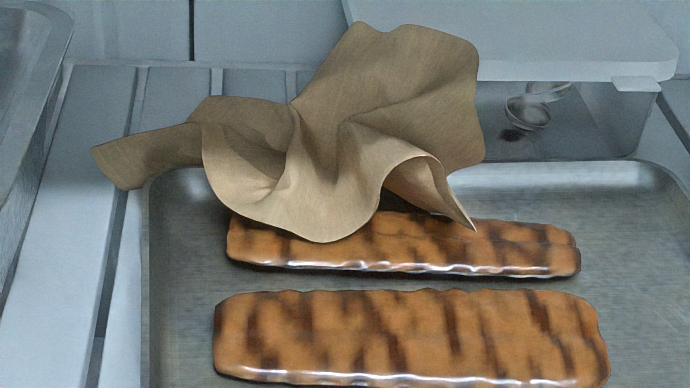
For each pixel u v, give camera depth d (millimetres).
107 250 684
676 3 894
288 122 792
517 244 663
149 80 852
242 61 893
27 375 573
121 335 603
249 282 647
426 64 714
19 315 612
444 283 658
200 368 583
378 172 640
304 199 678
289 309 598
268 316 595
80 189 720
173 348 593
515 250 658
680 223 717
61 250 664
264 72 875
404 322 599
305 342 582
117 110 810
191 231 686
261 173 698
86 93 828
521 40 750
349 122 689
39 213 695
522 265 648
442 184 641
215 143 675
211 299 632
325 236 653
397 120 690
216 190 660
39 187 720
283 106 821
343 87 712
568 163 748
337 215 673
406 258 646
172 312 618
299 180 674
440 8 786
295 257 640
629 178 755
